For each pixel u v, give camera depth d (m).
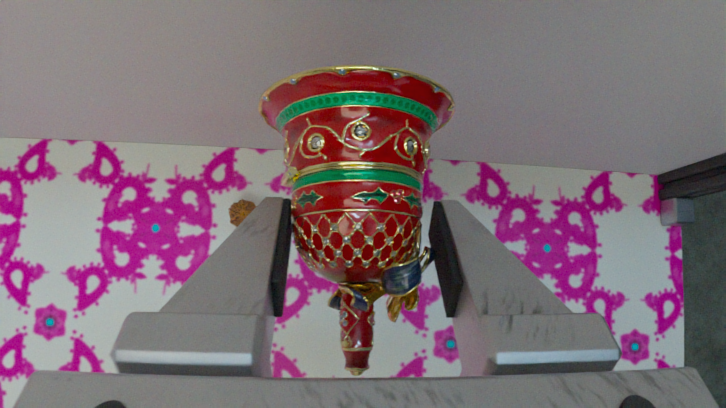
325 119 0.117
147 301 0.319
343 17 0.160
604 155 0.309
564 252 0.340
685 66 0.176
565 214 0.344
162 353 0.083
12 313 0.312
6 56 0.194
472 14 0.153
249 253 0.110
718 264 1.279
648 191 0.350
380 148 0.116
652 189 0.351
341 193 0.115
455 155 0.331
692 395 0.075
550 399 0.074
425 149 0.126
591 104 0.223
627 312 0.336
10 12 0.158
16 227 0.320
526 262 0.337
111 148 0.332
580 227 0.343
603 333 0.090
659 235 0.346
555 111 0.236
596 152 0.303
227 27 0.169
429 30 0.166
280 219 0.124
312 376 0.318
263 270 0.105
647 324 0.336
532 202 0.344
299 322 0.323
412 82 0.115
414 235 0.121
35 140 0.330
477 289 0.103
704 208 1.300
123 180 0.329
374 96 0.115
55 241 0.321
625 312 0.336
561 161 0.331
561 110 0.234
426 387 0.075
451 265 0.113
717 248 1.285
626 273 0.340
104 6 0.155
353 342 0.121
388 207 0.116
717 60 0.168
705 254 1.280
